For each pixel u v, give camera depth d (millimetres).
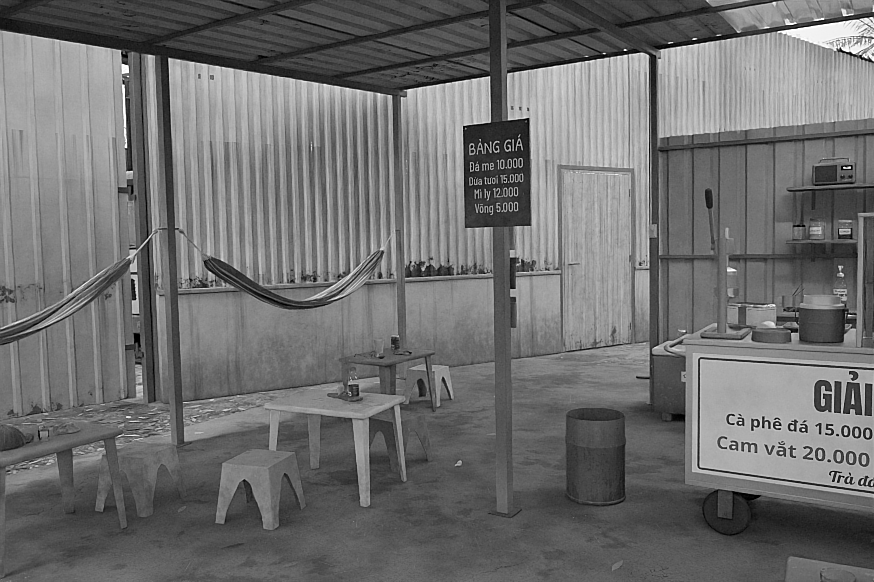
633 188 8738
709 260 5370
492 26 3265
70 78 5543
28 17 3847
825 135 4880
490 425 5053
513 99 7775
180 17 4028
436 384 5682
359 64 5633
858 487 2762
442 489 3761
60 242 5532
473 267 7589
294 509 3515
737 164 5226
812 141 4952
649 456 4252
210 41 4622
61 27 4108
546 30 4831
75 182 5597
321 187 6628
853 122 4813
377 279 6946
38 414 5666
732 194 5254
